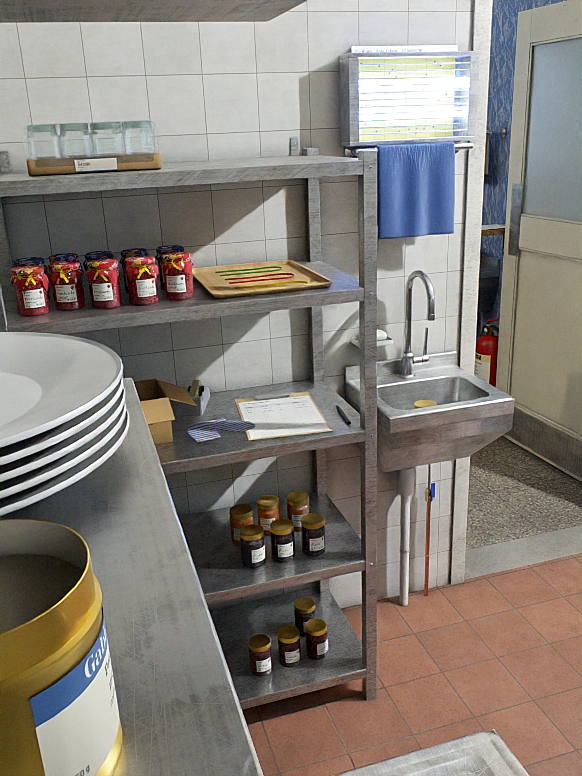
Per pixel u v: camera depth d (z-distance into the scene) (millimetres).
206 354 2196
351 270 2248
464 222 2308
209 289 1777
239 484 2371
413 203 2135
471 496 3407
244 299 1725
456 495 2636
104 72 1872
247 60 1965
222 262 2121
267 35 1960
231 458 1831
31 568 256
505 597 2681
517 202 3583
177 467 1795
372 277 1785
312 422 1975
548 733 2084
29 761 212
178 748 253
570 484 3479
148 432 521
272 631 2370
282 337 2251
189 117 1968
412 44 2082
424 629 2531
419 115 2097
